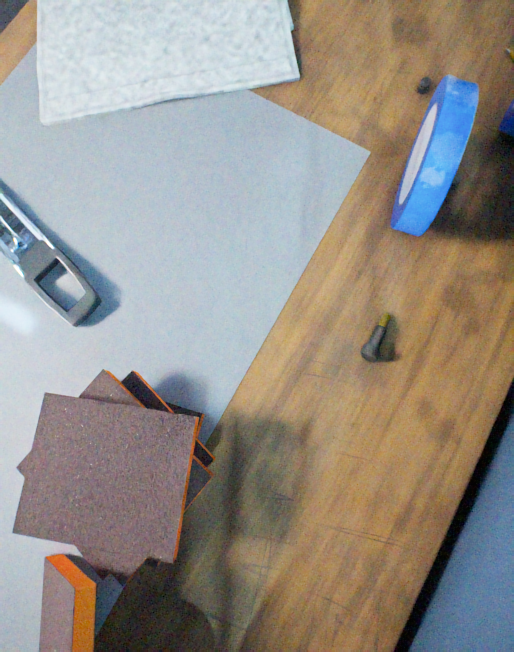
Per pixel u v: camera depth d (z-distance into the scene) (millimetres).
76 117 443
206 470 324
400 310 390
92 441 314
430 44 458
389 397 372
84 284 388
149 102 443
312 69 454
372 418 368
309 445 364
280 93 448
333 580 339
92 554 321
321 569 341
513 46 455
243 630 332
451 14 467
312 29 467
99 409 319
